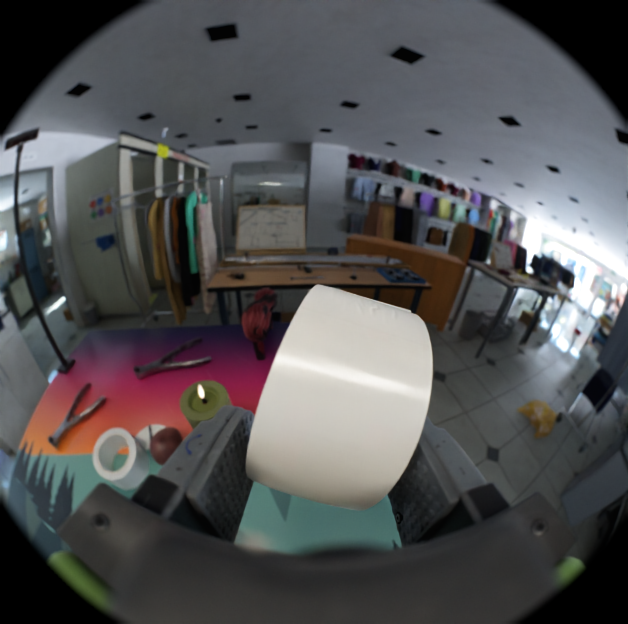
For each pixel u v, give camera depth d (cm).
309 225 465.4
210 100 133.9
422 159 355.0
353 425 5.4
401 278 111.1
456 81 68.3
